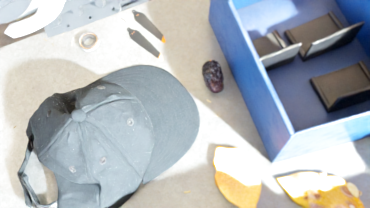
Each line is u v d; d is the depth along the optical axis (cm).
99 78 63.5
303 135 44.6
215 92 57.1
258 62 46.9
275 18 58.5
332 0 56.9
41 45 68.9
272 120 48.3
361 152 51.1
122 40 64.8
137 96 59.7
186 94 58.4
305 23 56.7
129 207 57.3
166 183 56.8
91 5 34.1
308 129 43.4
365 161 50.7
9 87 68.4
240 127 56.1
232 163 54.1
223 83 58.4
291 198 51.6
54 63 67.2
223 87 57.0
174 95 58.6
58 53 67.5
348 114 52.3
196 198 55.1
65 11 34.8
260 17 59.1
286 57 54.3
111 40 65.4
